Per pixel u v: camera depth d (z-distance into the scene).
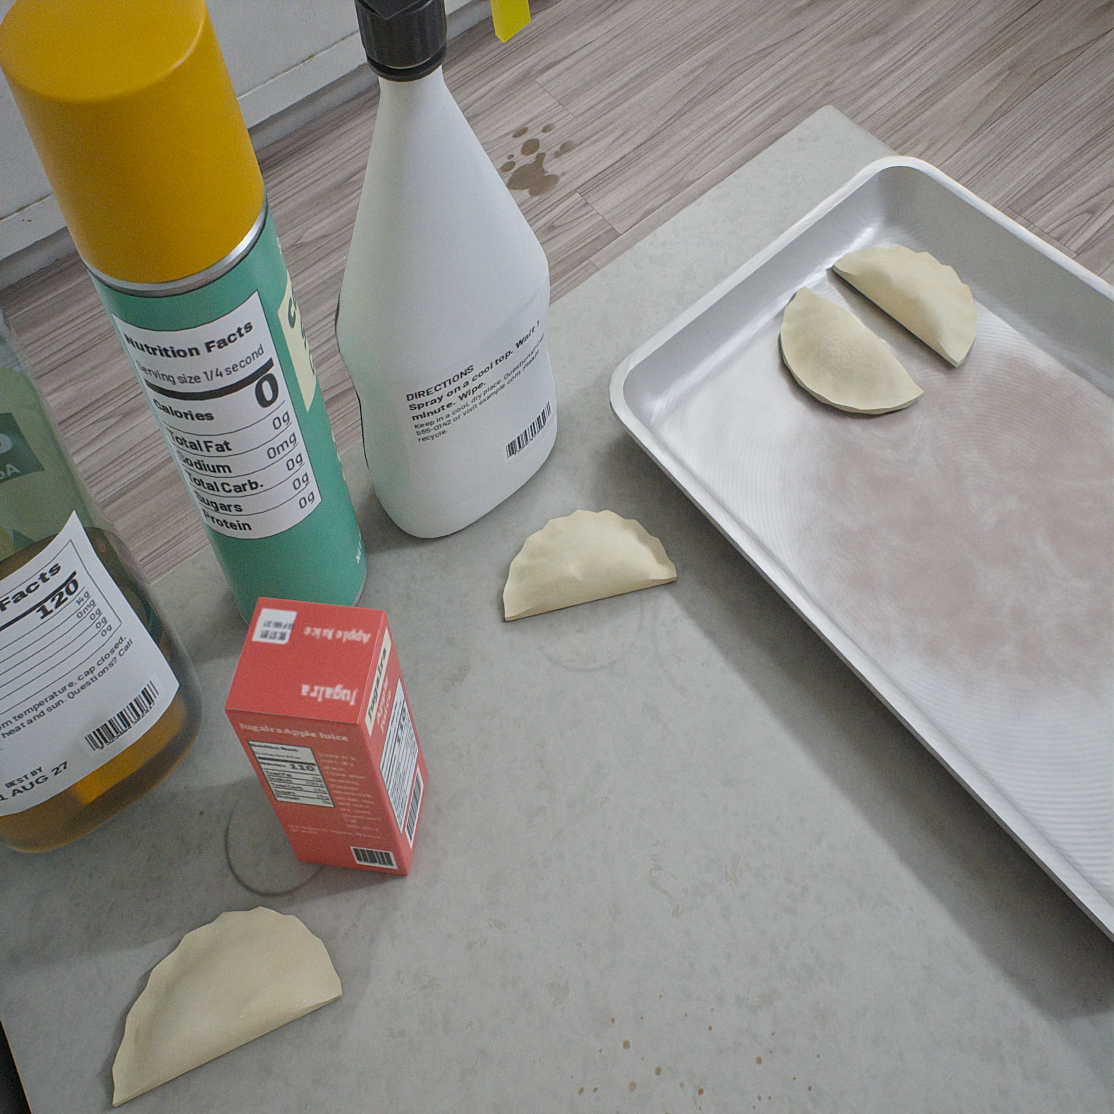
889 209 0.621
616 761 0.467
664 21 2.354
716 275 0.617
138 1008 0.424
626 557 0.504
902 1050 0.403
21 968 0.439
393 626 0.509
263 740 0.376
